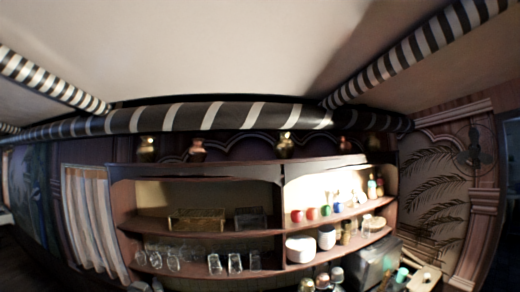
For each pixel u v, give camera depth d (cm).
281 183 68.3
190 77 52.8
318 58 45.3
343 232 77.3
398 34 26.1
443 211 59.8
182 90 62.3
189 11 23.8
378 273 57.1
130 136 79.5
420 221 81.5
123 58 31.3
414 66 37.9
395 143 119.2
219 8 24.8
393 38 28.4
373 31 28.4
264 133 96.0
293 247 71.2
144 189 74.3
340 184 97.2
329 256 68.3
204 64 46.0
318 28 31.6
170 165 57.6
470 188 38.5
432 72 36.8
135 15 19.1
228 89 67.2
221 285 73.0
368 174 103.1
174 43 33.0
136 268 46.6
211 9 24.7
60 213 49.6
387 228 79.7
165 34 28.7
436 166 74.1
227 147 90.8
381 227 78.6
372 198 86.2
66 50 14.3
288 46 39.9
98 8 11.5
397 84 55.5
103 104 49.6
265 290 77.3
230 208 82.8
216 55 42.1
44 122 40.3
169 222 58.6
